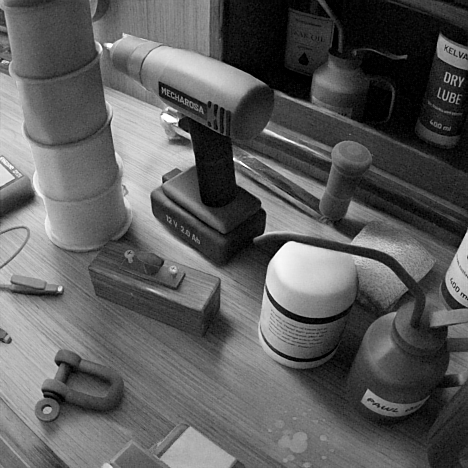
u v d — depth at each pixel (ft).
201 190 1.604
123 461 0.932
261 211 1.700
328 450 1.235
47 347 1.442
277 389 1.369
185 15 1.935
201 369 1.411
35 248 1.729
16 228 1.791
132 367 1.408
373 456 1.218
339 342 1.453
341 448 1.238
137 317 1.534
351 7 2.329
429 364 1.118
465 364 1.414
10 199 1.813
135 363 1.418
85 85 1.323
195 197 1.659
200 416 1.306
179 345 1.467
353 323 1.531
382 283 1.529
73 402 1.282
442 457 0.652
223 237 1.607
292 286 1.218
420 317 1.086
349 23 2.384
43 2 1.094
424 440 1.242
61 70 1.247
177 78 1.362
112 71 2.455
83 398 1.281
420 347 1.076
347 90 1.859
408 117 2.169
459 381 1.273
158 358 1.433
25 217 1.842
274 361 1.434
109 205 1.661
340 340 1.462
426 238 1.802
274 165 2.089
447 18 1.252
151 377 1.387
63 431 1.252
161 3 1.971
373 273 1.555
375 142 1.790
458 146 2.024
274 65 2.462
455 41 1.663
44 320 1.512
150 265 1.420
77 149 1.435
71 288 1.607
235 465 0.991
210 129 1.452
